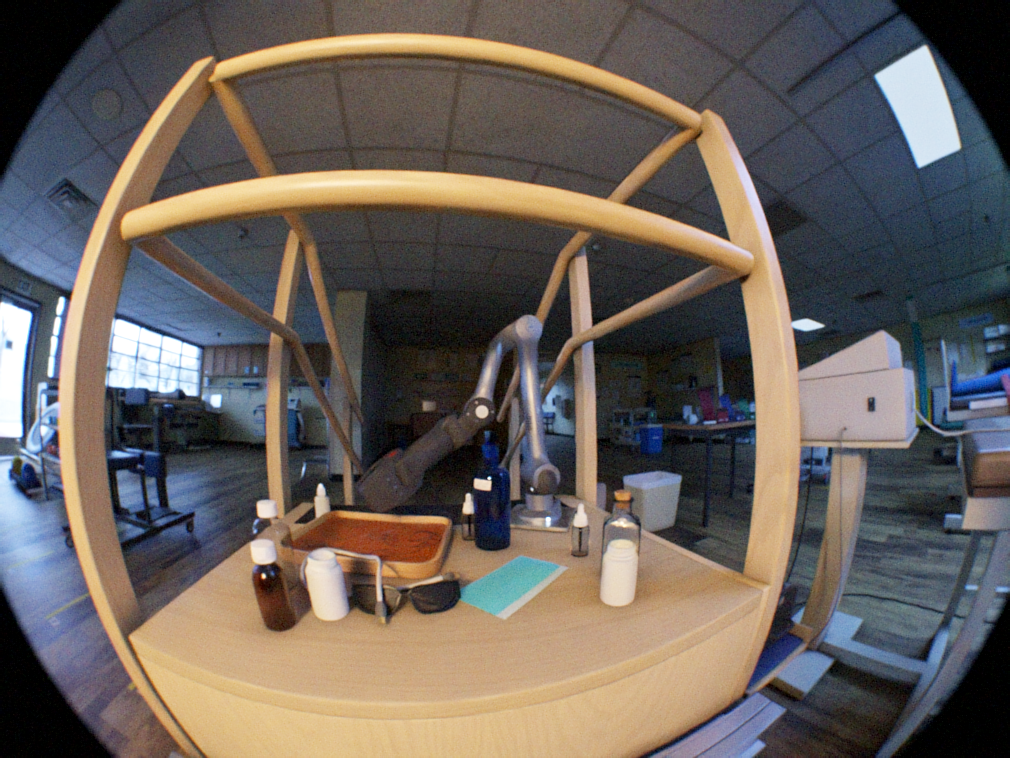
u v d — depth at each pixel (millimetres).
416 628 304
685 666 251
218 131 980
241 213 210
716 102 1048
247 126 324
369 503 541
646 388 8795
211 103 769
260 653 193
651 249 2857
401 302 4336
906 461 1772
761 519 343
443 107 1281
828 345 5785
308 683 176
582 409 920
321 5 517
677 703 245
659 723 237
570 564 484
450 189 248
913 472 1418
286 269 737
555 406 10921
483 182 254
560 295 4266
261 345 6118
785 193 1596
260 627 235
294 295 774
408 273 3435
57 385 1318
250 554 408
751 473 3133
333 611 293
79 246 1029
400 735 171
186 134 867
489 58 299
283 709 146
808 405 641
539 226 2560
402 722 175
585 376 922
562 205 273
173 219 181
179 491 2040
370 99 1146
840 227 1721
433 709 185
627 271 3417
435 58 294
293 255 745
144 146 146
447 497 3092
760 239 346
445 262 3217
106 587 107
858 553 868
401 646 266
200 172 1219
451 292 4097
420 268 3325
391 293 3977
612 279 3669
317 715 155
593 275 3569
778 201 1728
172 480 2306
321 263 2943
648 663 239
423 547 529
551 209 274
